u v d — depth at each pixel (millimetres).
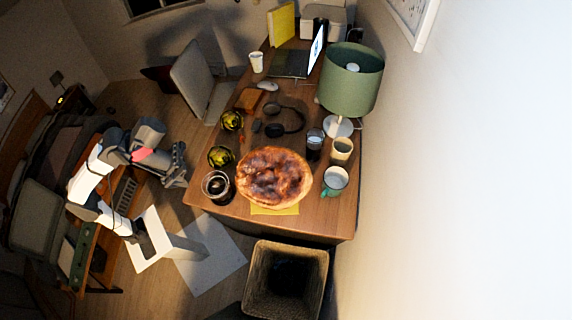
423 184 289
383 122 562
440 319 140
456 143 209
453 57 206
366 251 501
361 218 633
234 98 967
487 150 145
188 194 717
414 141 346
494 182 129
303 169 624
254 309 743
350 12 1342
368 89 531
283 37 1205
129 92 2356
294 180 625
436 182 250
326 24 1022
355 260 577
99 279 960
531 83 73
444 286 163
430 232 236
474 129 171
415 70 348
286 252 1000
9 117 809
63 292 914
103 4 1296
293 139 821
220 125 823
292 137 826
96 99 2445
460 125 201
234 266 1219
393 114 480
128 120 2032
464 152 189
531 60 66
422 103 319
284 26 1143
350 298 503
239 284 1166
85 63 1998
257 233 1054
